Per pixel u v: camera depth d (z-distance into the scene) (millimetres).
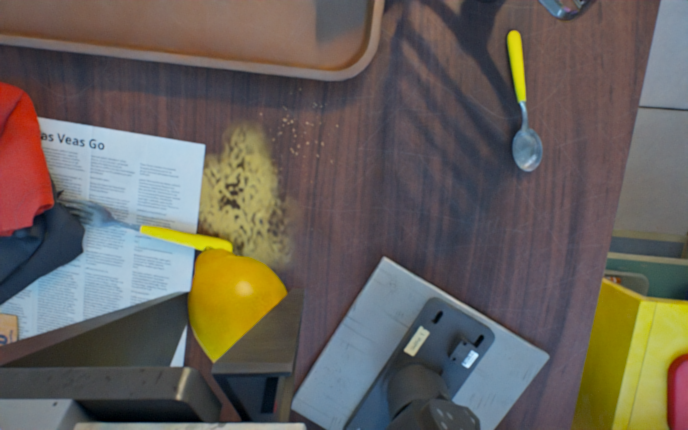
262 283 171
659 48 1003
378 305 369
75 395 77
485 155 350
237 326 160
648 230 1078
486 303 372
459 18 333
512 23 331
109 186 377
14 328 406
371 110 350
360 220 367
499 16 331
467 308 365
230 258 179
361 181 361
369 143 355
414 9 334
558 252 360
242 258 181
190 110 361
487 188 355
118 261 389
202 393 83
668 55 1004
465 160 352
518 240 360
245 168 366
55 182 380
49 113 370
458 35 335
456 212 360
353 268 375
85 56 359
